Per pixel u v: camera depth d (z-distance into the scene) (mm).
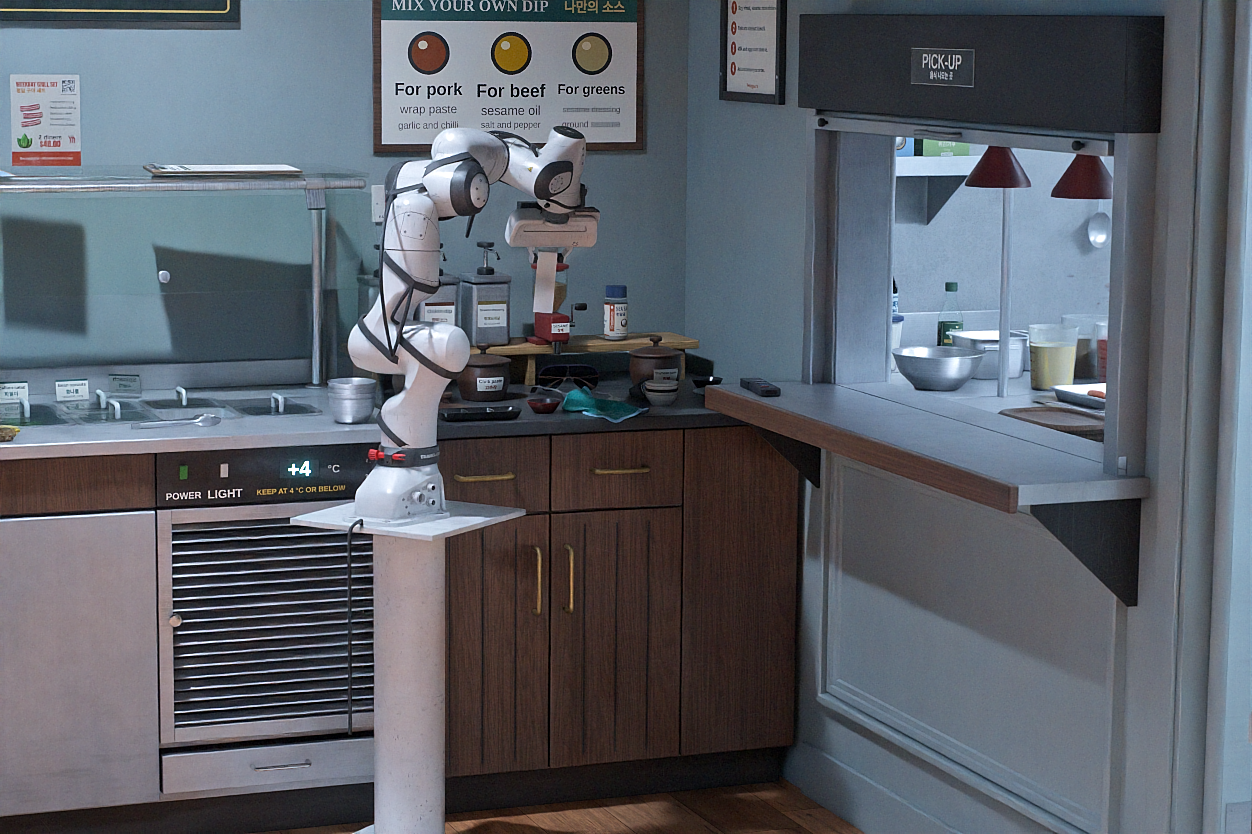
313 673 5827
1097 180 5499
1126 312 4770
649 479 6025
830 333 6002
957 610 5512
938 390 6282
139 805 5794
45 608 5582
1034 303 7145
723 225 6547
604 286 6712
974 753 5460
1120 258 4763
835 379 6001
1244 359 4645
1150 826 4841
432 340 5360
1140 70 4701
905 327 6987
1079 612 5061
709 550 6101
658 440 6020
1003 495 4733
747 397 5782
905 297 7009
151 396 6223
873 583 5867
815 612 6151
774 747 6312
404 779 5493
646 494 6027
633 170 6697
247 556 5737
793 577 6184
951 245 7035
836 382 6002
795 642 6261
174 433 5677
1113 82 4727
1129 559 4851
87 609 5613
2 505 5529
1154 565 4812
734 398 5818
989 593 5383
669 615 6088
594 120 6630
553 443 5933
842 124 5753
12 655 5571
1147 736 4858
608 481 5991
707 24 6585
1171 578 4742
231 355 6405
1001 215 7074
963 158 6704
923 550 5641
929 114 5371
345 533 5991
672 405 6154
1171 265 4699
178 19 6230
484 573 5918
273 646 5780
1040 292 7147
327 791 5940
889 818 5812
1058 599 5132
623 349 6521
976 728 5458
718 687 6156
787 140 6182
